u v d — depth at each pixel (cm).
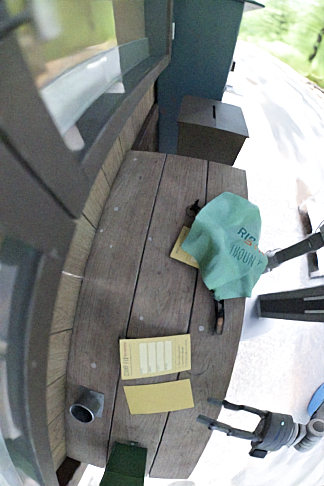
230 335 36.4
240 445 79.4
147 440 26.8
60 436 22.8
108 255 42.2
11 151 7.5
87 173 17.4
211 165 51.2
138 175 49.6
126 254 42.3
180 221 45.0
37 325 12.2
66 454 21.6
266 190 158.4
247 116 204.9
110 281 40.3
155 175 49.6
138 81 23.0
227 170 50.8
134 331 36.9
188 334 36.4
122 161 51.9
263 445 14.1
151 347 32.8
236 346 35.5
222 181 49.3
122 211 45.9
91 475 58.9
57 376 28.4
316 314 49.8
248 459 68.9
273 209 151.5
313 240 45.8
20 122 6.6
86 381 32.4
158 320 37.7
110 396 31.4
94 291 39.5
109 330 36.8
